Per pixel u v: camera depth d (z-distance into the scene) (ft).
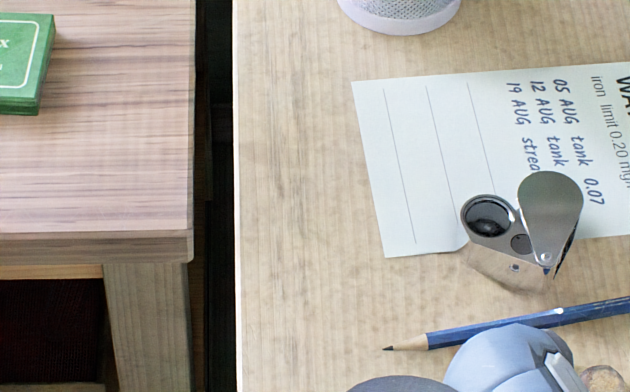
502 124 2.391
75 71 3.084
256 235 2.251
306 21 2.530
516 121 2.395
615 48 2.504
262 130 2.379
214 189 6.032
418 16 2.489
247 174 2.323
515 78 2.452
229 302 5.695
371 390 0.559
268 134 2.374
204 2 5.234
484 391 0.640
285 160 2.341
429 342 2.115
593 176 2.327
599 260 2.230
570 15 2.551
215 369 5.509
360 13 2.503
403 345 2.114
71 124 2.994
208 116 5.621
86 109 3.020
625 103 2.423
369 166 2.335
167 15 3.188
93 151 2.952
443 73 2.461
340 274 2.209
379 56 2.483
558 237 2.158
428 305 2.177
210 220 5.938
